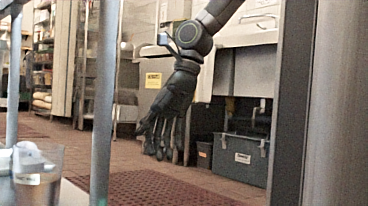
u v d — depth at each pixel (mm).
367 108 365
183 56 791
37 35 5819
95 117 739
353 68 366
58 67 4248
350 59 367
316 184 393
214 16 775
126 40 4381
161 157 779
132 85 3781
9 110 1412
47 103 5399
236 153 2186
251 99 2747
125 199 1608
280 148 516
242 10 2841
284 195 487
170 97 777
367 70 363
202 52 811
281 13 552
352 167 369
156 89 2701
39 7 5658
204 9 792
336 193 375
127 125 4294
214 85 2270
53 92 4366
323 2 399
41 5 5578
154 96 2721
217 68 2250
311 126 411
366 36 362
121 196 1650
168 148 809
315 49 414
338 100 374
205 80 2123
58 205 793
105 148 742
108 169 754
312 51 418
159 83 2669
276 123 539
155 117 805
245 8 2816
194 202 1650
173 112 822
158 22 3815
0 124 4334
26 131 3819
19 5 1396
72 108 4574
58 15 4258
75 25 4188
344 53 370
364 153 367
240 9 2859
